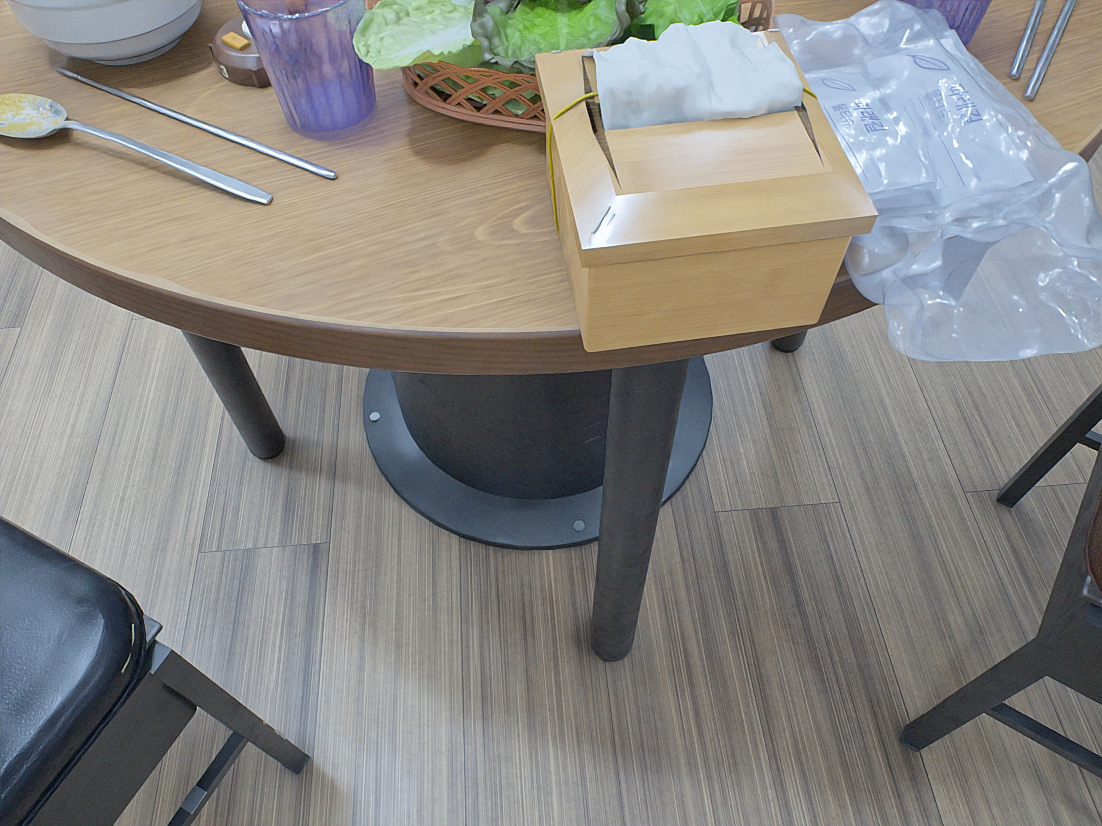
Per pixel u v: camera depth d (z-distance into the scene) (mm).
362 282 442
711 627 1085
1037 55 553
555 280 441
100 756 631
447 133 513
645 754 996
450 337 423
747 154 362
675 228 349
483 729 1015
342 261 451
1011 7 587
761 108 374
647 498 708
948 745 998
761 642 1072
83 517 1187
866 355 1339
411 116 523
